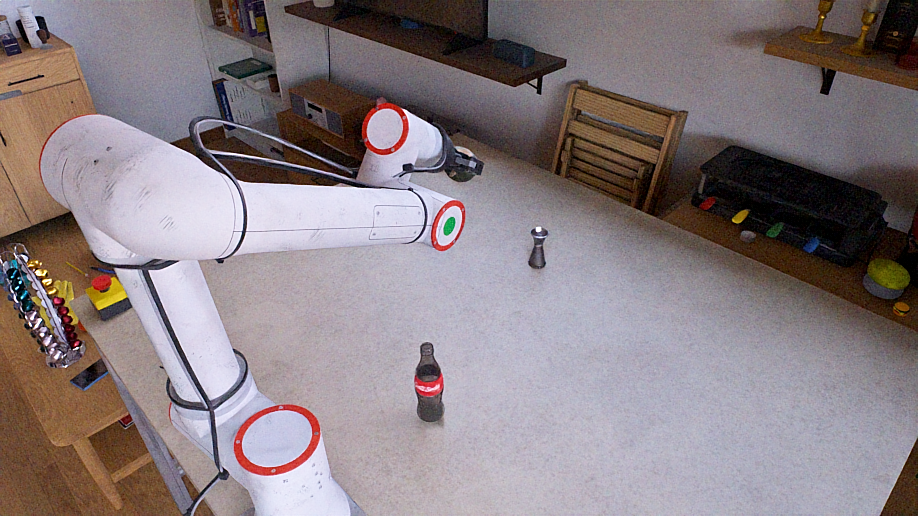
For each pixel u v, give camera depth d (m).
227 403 0.852
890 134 1.640
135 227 0.575
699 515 0.969
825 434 1.090
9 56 2.854
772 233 1.597
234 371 0.864
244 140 4.090
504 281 1.460
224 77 3.851
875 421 1.110
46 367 1.868
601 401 1.162
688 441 1.084
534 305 1.389
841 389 1.174
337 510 0.918
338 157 3.202
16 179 3.010
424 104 3.025
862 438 1.080
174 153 0.602
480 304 1.394
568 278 1.467
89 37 3.346
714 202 1.731
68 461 2.081
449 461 1.059
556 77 2.377
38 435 2.170
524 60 2.194
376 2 2.648
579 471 1.039
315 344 1.296
